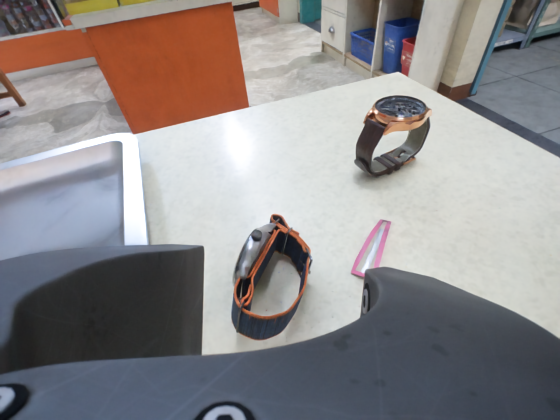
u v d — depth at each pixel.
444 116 0.315
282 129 0.329
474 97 1.862
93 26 1.109
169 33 1.197
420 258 0.192
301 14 3.513
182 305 0.080
